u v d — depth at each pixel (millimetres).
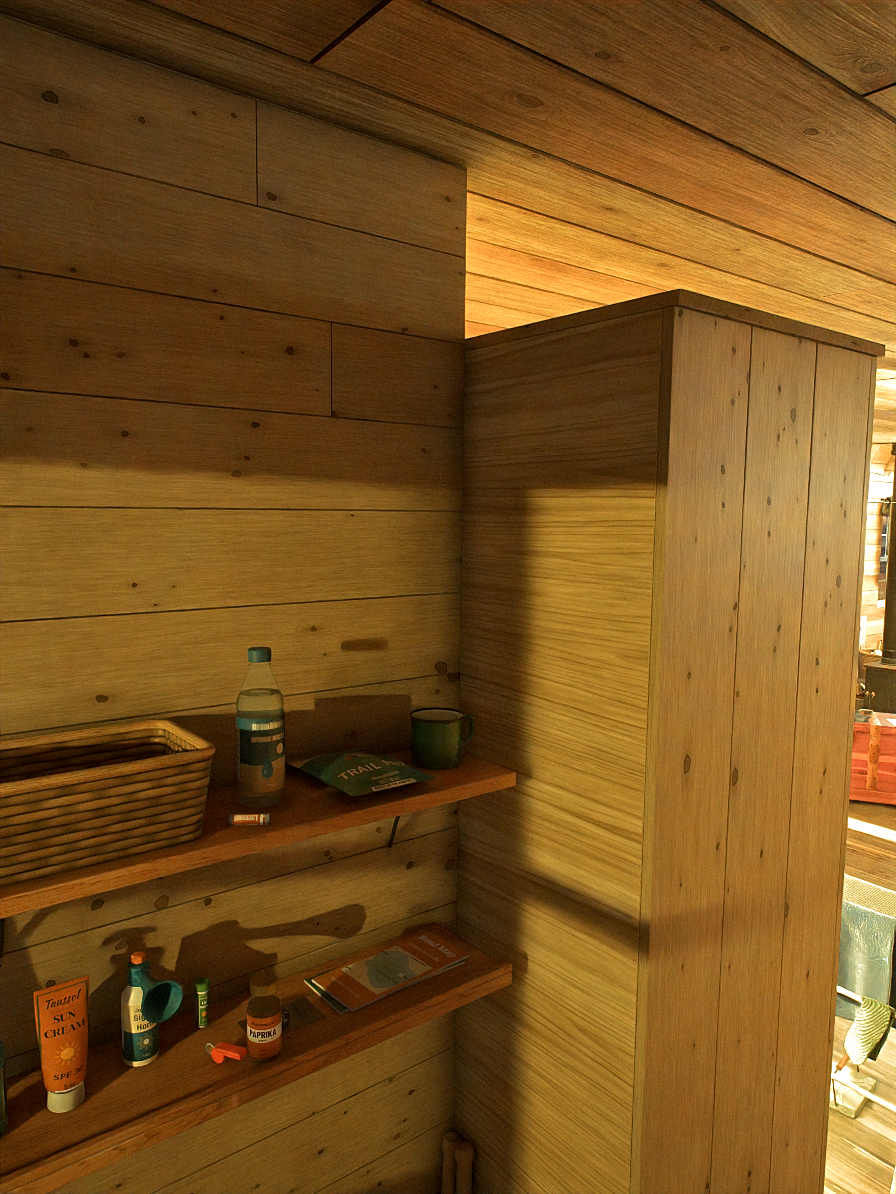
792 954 1428
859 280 2020
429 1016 1230
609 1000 1241
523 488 1322
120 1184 1173
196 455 1146
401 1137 1483
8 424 1002
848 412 1379
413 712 1346
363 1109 1425
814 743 1409
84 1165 936
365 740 1359
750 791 1301
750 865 1320
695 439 1137
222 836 1027
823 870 1468
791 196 1490
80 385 1048
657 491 1122
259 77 1100
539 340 1277
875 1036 2362
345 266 1260
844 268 1923
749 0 924
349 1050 1147
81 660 1078
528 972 1377
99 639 1089
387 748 1388
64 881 899
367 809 1129
